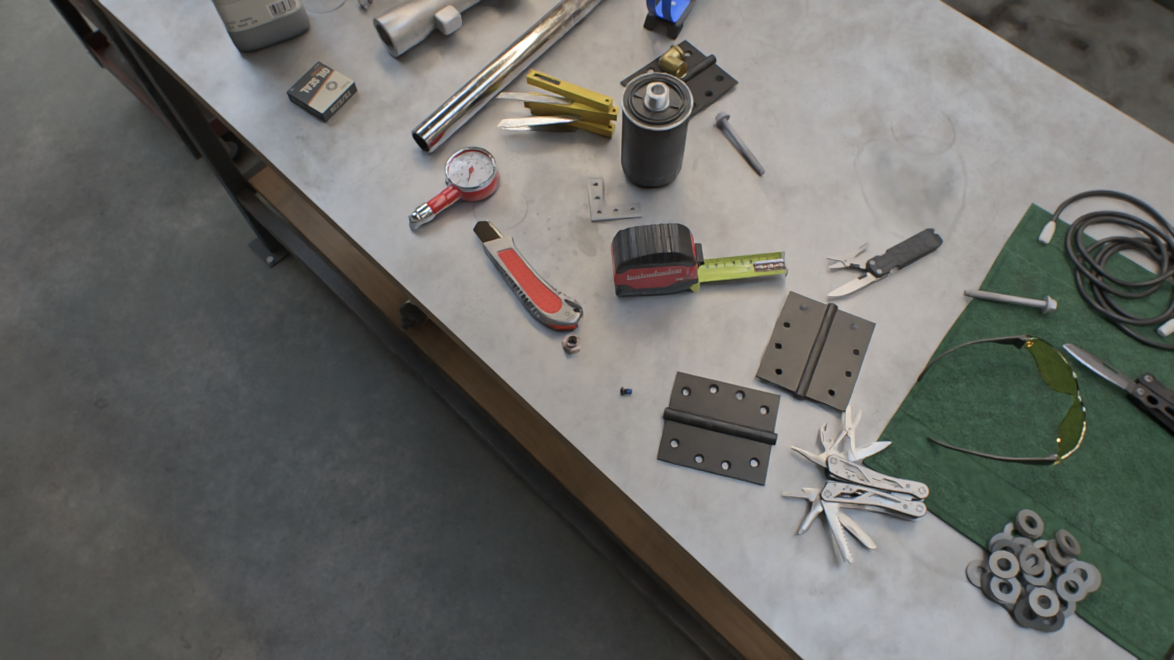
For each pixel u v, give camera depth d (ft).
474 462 5.833
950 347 3.076
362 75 3.634
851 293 3.187
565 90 3.367
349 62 3.664
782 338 3.073
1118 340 3.085
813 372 3.015
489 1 3.810
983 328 3.107
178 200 6.737
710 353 3.086
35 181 6.818
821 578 2.753
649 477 2.895
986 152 3.457
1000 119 3.527
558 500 4.924
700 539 2.807
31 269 6.478
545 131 3.505
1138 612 2.689
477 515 5.680
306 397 6.035
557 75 3.629
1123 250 3.263
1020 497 2.845
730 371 3.057
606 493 4.880
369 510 5.696
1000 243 3.277
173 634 5.367
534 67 3.648
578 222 3.320
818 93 3.585
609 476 2.897
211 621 5.399
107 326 6.274
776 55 3.673
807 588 2.740
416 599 5.454
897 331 3.121
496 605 5.438
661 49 3.689
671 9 3.704
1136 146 3.468
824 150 3.462
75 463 5.836
